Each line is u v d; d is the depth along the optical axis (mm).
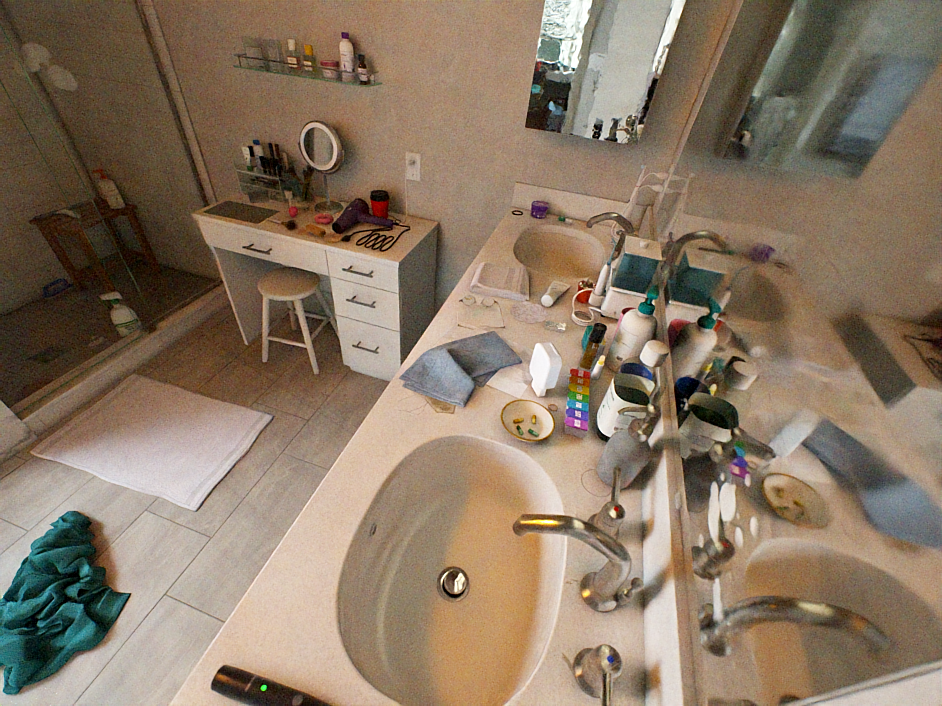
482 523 837
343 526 637
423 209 1908
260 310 2312
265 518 1550
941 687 223
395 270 1621
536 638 634
